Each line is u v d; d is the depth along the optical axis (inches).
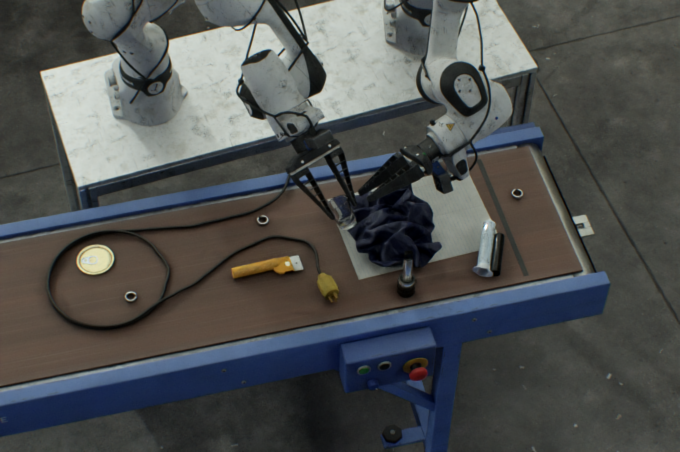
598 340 157.17
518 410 151.55
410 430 141.35
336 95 134.73
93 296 121.57
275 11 113.54
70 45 184.85
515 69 137.10
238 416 150.78
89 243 125.09
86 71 136.40
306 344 118.62
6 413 115.61
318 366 121.60
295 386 153.15
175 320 120.13
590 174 172.06
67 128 131.84
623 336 157.53
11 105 178.19
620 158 173.70
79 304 121.04
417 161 115.08
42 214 167.43
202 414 150.88
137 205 127.59
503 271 123.63
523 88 139.10
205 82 135.63
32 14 188.40
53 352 118.01
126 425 149.95
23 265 123.53
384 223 124.50
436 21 117.71
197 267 123.58
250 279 122.85
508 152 132.12
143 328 119.59
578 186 170.87
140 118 131.72
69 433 149.27
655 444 149.11
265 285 122.47
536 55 184.50
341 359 120.06
